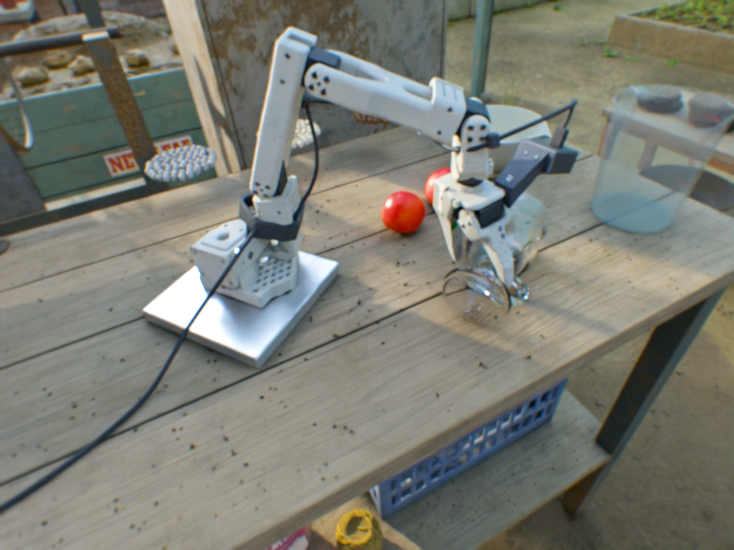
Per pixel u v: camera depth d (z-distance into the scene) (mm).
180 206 670
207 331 448
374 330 460
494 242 427
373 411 389
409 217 554
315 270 511
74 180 2046
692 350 1389
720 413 1226
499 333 447
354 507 805
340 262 547
